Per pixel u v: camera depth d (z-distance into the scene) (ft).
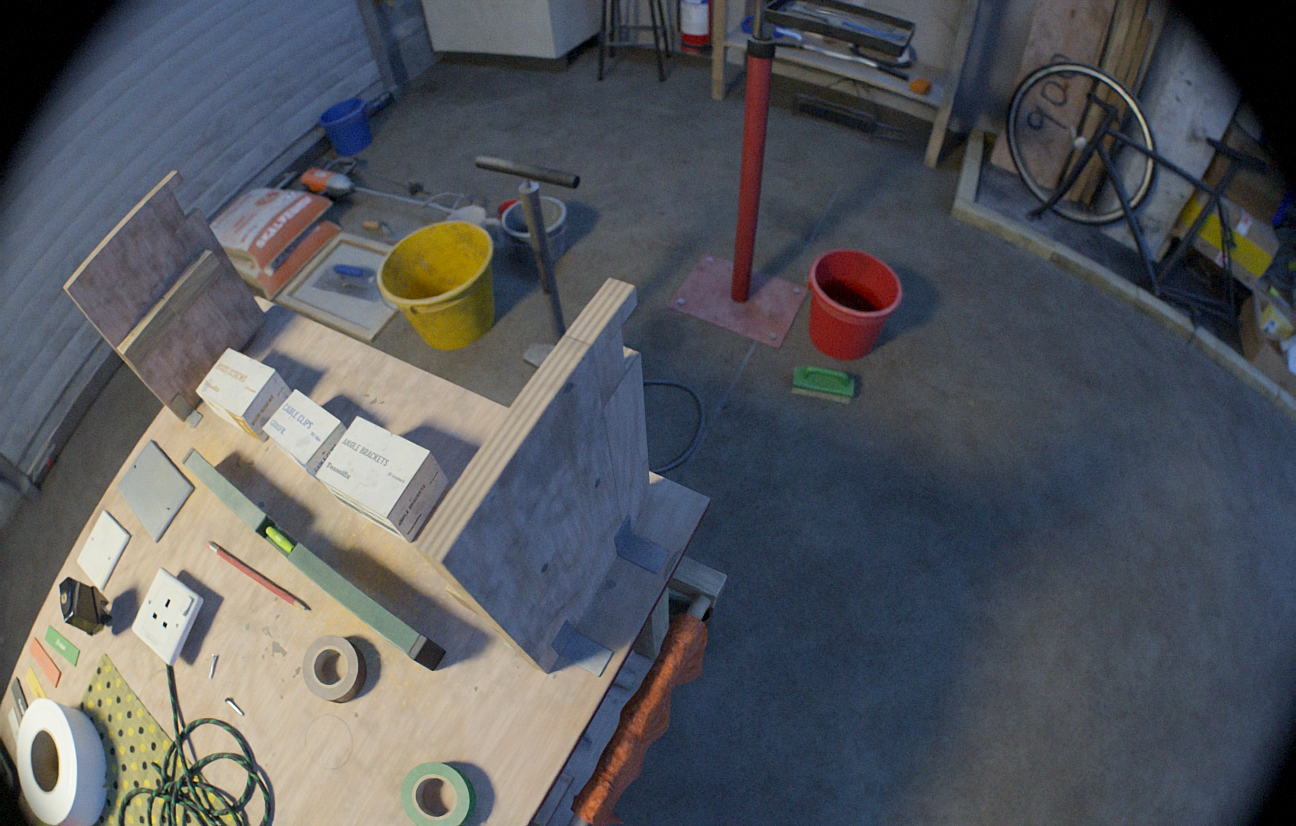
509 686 1.701
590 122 7.579
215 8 4.826
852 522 4.716
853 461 4.969
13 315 4.228
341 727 1.637
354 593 1.674
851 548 4.615
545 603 1.451
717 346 5.577
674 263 6.115
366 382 2.247
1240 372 5.191
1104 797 3.434
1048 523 4.600
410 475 1.813
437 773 1.521
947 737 3.866
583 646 1.745
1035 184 6.517
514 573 1.208
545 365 1.094
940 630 4.256
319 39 6.616
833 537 4.665
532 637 1.462
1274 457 4.729
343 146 7.527
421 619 1.802
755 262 6.092
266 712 1.650
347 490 1.797
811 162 6.979
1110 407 5.136
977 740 3.827
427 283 5.789
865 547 4.612
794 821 3.684
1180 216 5.469
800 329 5.647
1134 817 3.290
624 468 1.591
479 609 1.178
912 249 6.183
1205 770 3.321
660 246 6.248
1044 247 6.001
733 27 7.868
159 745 1.560
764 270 6.033
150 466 2.097
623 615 1.793
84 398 5.636
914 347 5.519
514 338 5.727
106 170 4.712
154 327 1.836
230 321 2.275
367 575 1.874
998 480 4.820
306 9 6.080
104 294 1.608
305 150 7.471
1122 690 3.834
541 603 1.425
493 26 7.915
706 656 4.285
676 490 1.977
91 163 4.454
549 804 2.909
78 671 1.673
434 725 1.646
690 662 2.095
